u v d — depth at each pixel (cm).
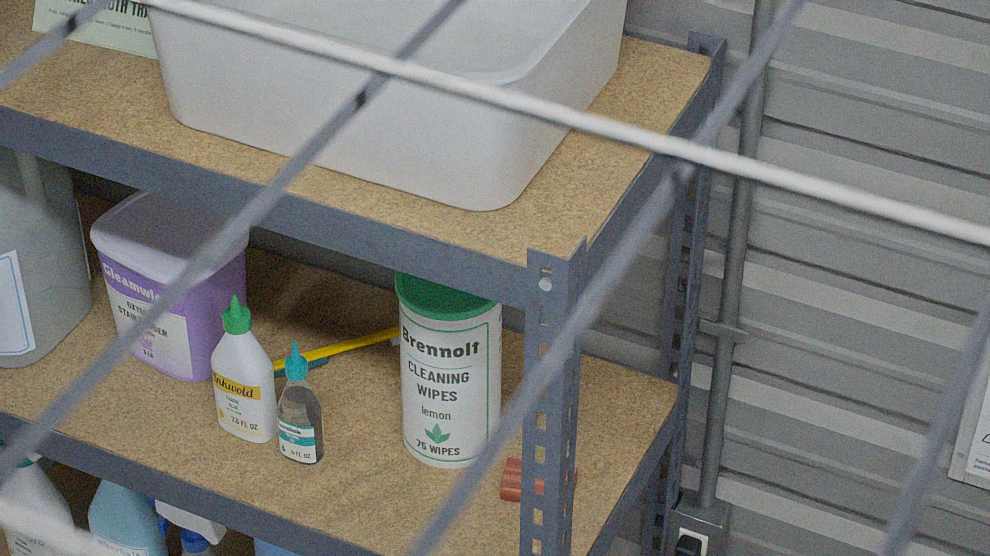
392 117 140.2
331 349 188.2
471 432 174.6
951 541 186.1
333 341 191.8
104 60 160.6
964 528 184.2
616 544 211.9
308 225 146.6
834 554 194.9
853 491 188.2
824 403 185.4
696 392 190.0
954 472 179.2
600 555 173.0
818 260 172.5
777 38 28.9
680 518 195.9
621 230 147.3
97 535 209.8
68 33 29.0
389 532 170.9
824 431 185.1
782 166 168.0
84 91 156.7
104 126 152.7
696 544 194.8
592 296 23.6
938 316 172.4
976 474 178.1
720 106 27.0
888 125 160.1
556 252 139.7
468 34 163.3
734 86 27.5
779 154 168.4
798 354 180.6
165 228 182.7
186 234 181.9
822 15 158.0
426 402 172.2
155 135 151.7
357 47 136.3
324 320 194.5
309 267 201.4
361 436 180.9
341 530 171.1
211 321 182.6
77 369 188.3
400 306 168.3
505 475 174.3
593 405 184.4
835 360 178.8
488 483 175.9
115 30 161.5
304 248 205.8
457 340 166.5
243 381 174.7
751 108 162.8
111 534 208.0
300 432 174.2
